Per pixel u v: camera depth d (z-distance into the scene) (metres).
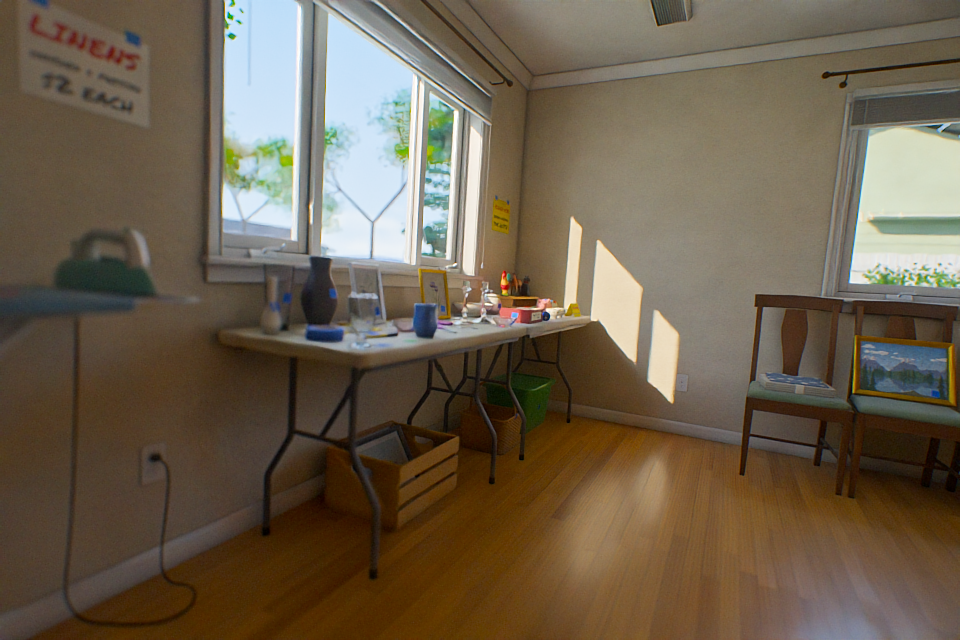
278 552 1.682
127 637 1.271
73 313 0.864
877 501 2.440
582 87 3.533
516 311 2.577
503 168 3.467
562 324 2.912
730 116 3.129
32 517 1.242
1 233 1.138
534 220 3.744
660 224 3.345
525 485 2.356
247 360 1.751
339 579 1.556
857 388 2.662
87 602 1.361
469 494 2.221
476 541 1.828
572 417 3.611
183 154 1.485
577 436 3.168
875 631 1.477
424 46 2.418
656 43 3.046
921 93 2.712
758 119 3.063
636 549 1.845
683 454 2.949
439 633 1.349
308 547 1.723
